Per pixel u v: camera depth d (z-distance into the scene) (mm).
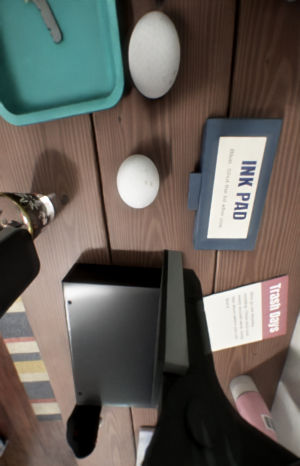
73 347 207
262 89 156
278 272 217
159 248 207
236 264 214
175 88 156
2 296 62
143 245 206
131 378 225
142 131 167
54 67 148
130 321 194
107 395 236
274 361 268
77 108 142
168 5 139
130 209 192
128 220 196
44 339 253
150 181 145
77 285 179
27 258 72
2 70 142
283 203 189
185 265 214
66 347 258
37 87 152
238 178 164
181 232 201
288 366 266
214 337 249
